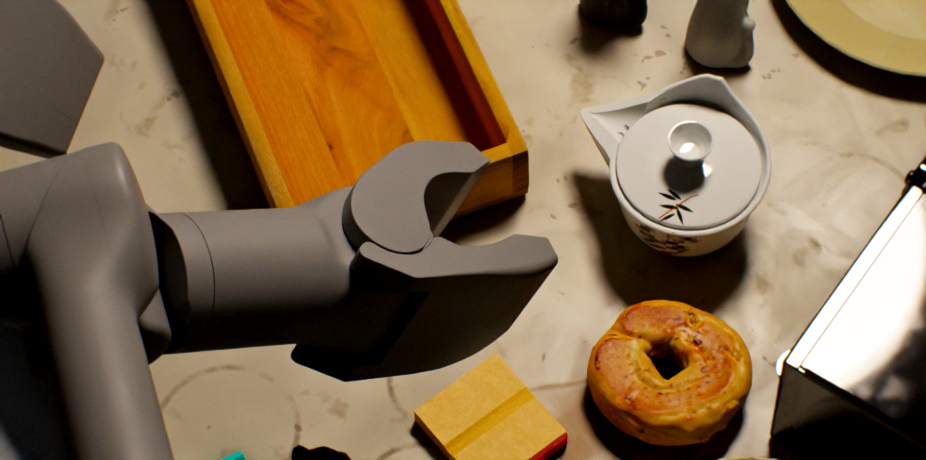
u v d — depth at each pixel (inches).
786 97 60.63
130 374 38.46
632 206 56.73
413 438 56.27
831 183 59.36
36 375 43.62
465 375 56.48
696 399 55.12
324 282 45.84
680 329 56.20
